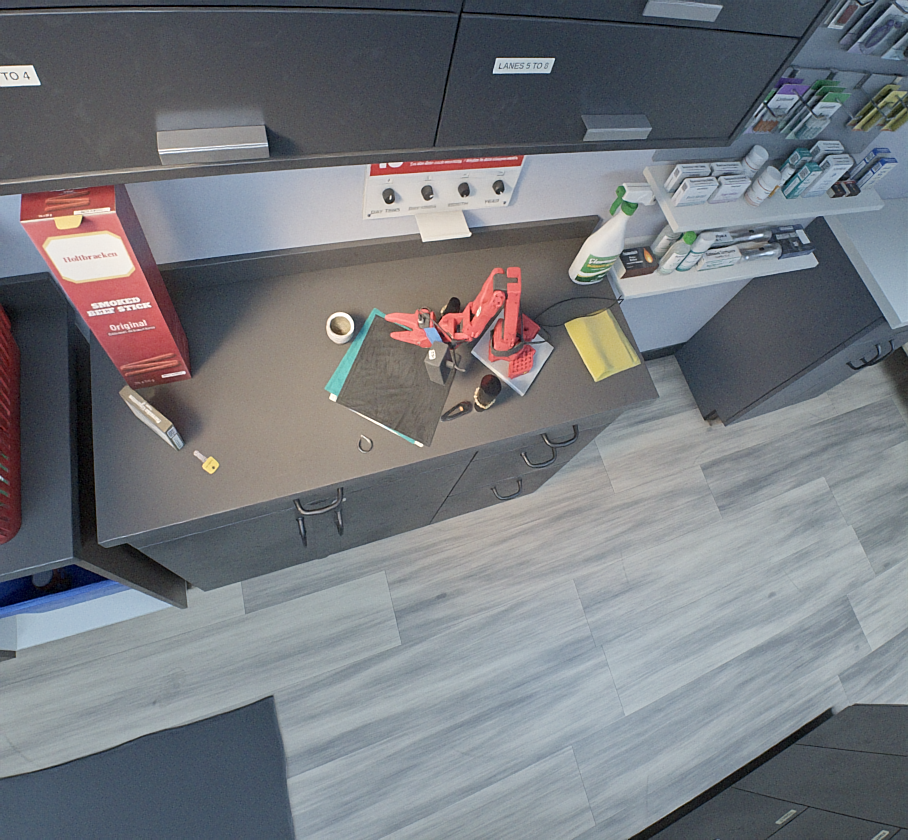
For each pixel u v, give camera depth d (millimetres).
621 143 798
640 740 1734
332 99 584
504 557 1882
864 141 1376
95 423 879
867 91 1189
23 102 472
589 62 653
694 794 1702
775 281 1892
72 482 841
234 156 572
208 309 1013
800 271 1792
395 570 1776
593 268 1211
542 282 1240
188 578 1322
